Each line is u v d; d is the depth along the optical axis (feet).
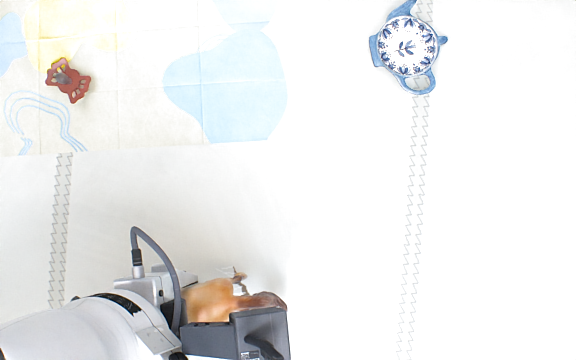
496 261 2.437
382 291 2.436
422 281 2.437
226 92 2.466
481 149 2.453
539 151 2.452
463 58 2.467
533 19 2.471
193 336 1.579
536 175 2.448
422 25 2.424
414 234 2.443
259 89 2.465
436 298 2.434
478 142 2.454
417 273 2.438
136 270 1.752
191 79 2.468
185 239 2.448
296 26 2.475
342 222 2.447
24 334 1.206
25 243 2.451
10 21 2.483
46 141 2.464
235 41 2.473
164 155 2.460
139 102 2.467
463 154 2.453
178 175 2.457
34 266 2.448
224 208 2.451
